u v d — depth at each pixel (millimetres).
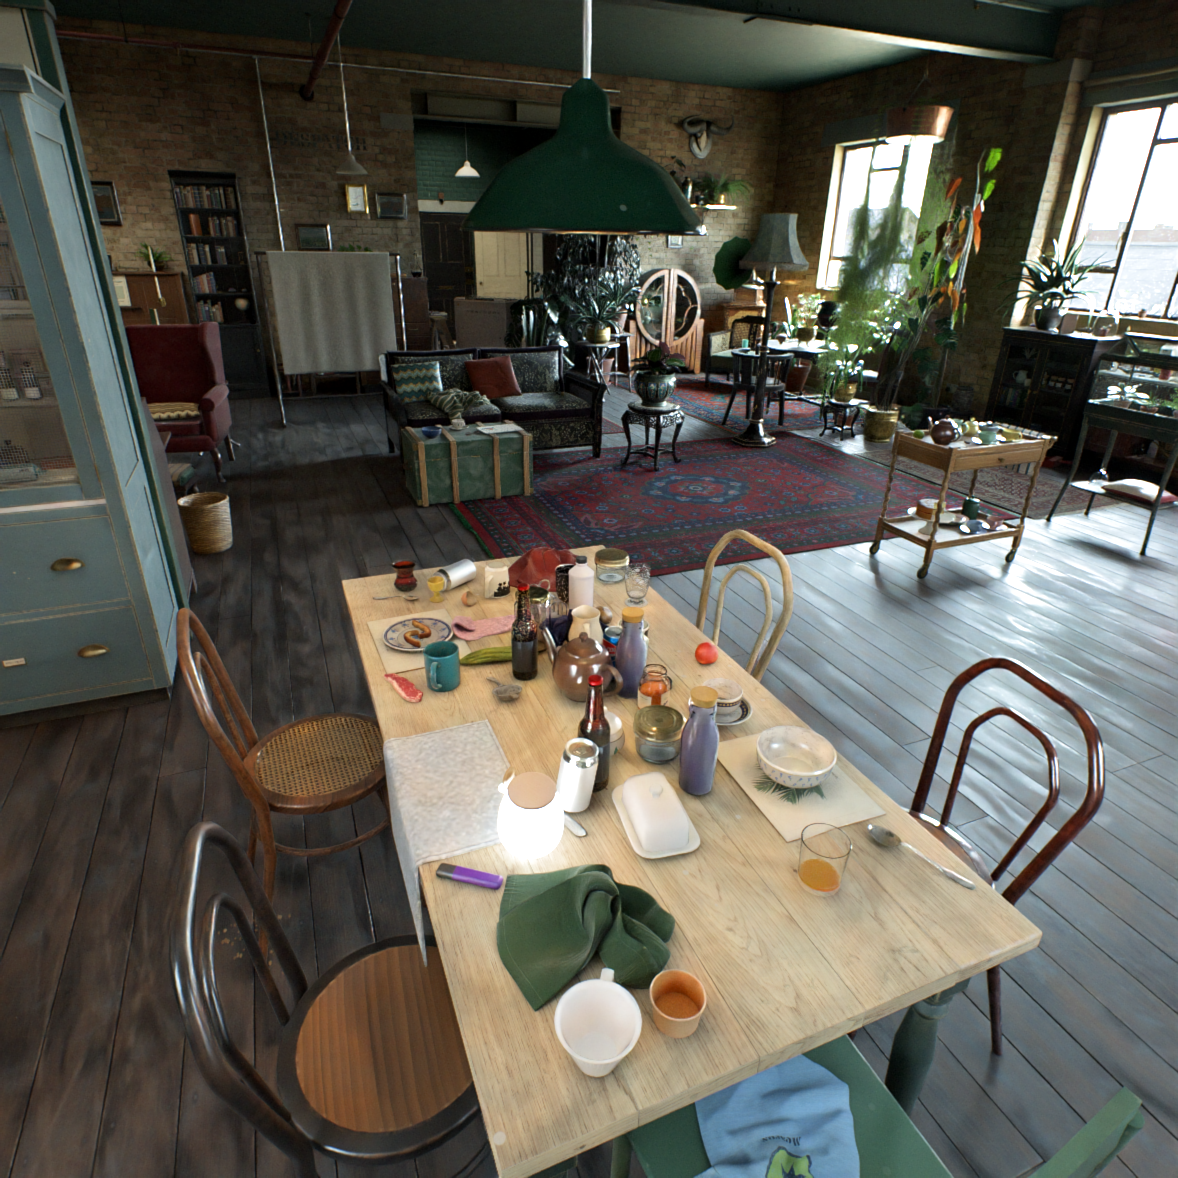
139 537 2807
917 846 1296
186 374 5800
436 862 1243
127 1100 1612
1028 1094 1658
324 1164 1508
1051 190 6685
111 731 2800
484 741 1537
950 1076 1690
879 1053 1735
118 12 6825
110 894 2112
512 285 13178
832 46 7506
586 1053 949
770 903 1178
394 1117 1163
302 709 2952
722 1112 1169
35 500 2517
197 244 8044
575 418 6219
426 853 1250
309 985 1867
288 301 6972
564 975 1031
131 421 2967
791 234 6136
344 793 1838
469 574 2225
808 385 9939
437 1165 1510
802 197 9843
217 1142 1541
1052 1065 1717
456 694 1701
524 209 1122
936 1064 1715
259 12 6739
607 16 6652
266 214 8193
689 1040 973
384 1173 1495
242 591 3916
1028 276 6679
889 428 7042
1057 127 6448
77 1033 1744
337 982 1370
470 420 5875
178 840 2304
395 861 2242
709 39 7338
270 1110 1017
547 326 9300
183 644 1614
